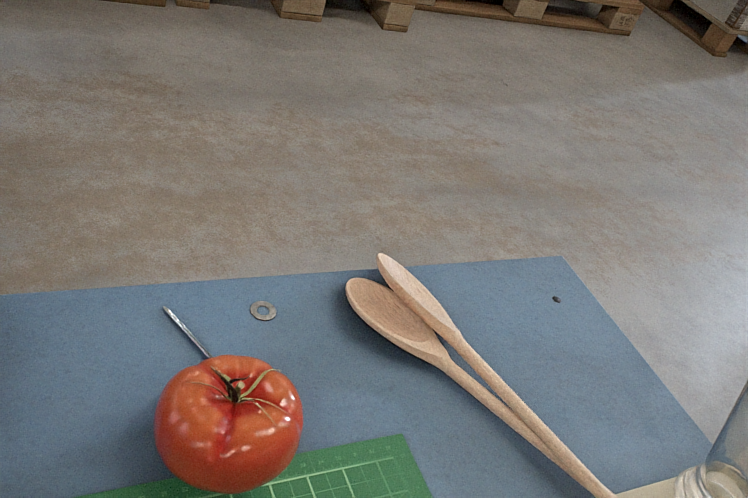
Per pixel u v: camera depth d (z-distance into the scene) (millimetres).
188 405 412
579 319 672
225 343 528
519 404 537
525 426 535
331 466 472
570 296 695
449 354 587
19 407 444
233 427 408
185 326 529
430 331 586
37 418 442
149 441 452
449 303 635
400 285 581
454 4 2818
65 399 457
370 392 533
